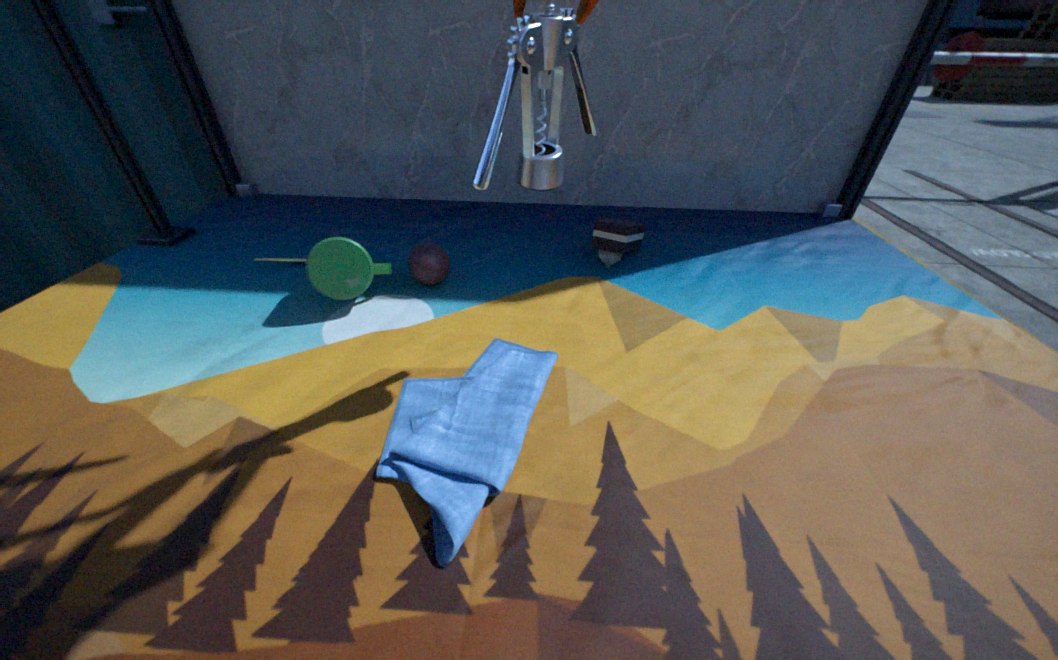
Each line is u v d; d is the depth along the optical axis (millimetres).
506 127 812
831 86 741
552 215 842
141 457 364
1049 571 298
